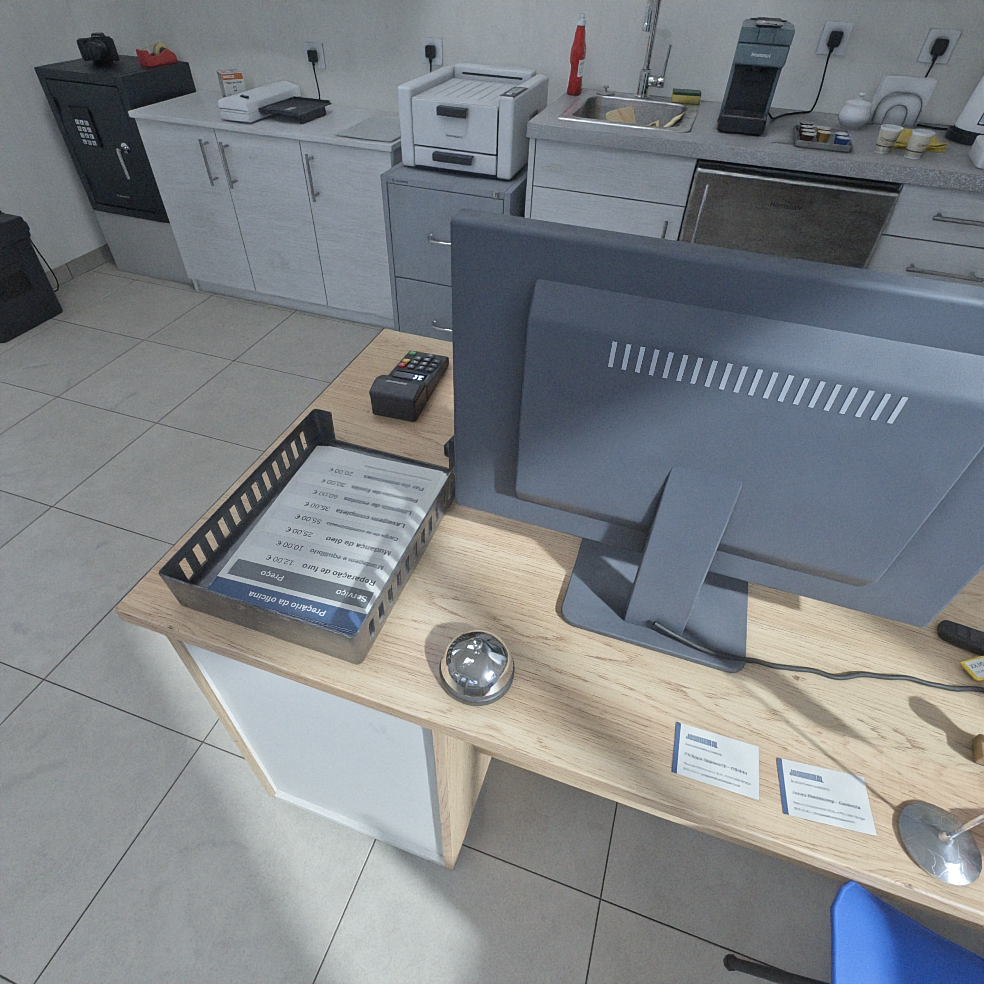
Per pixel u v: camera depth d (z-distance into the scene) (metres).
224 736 1.335
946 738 0.632
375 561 0.773
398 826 1.100
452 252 0.522
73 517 1.798
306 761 1.017
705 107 2.018
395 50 2.314
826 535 0.569
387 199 2.070
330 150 2.197
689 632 0.707
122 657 1.467
